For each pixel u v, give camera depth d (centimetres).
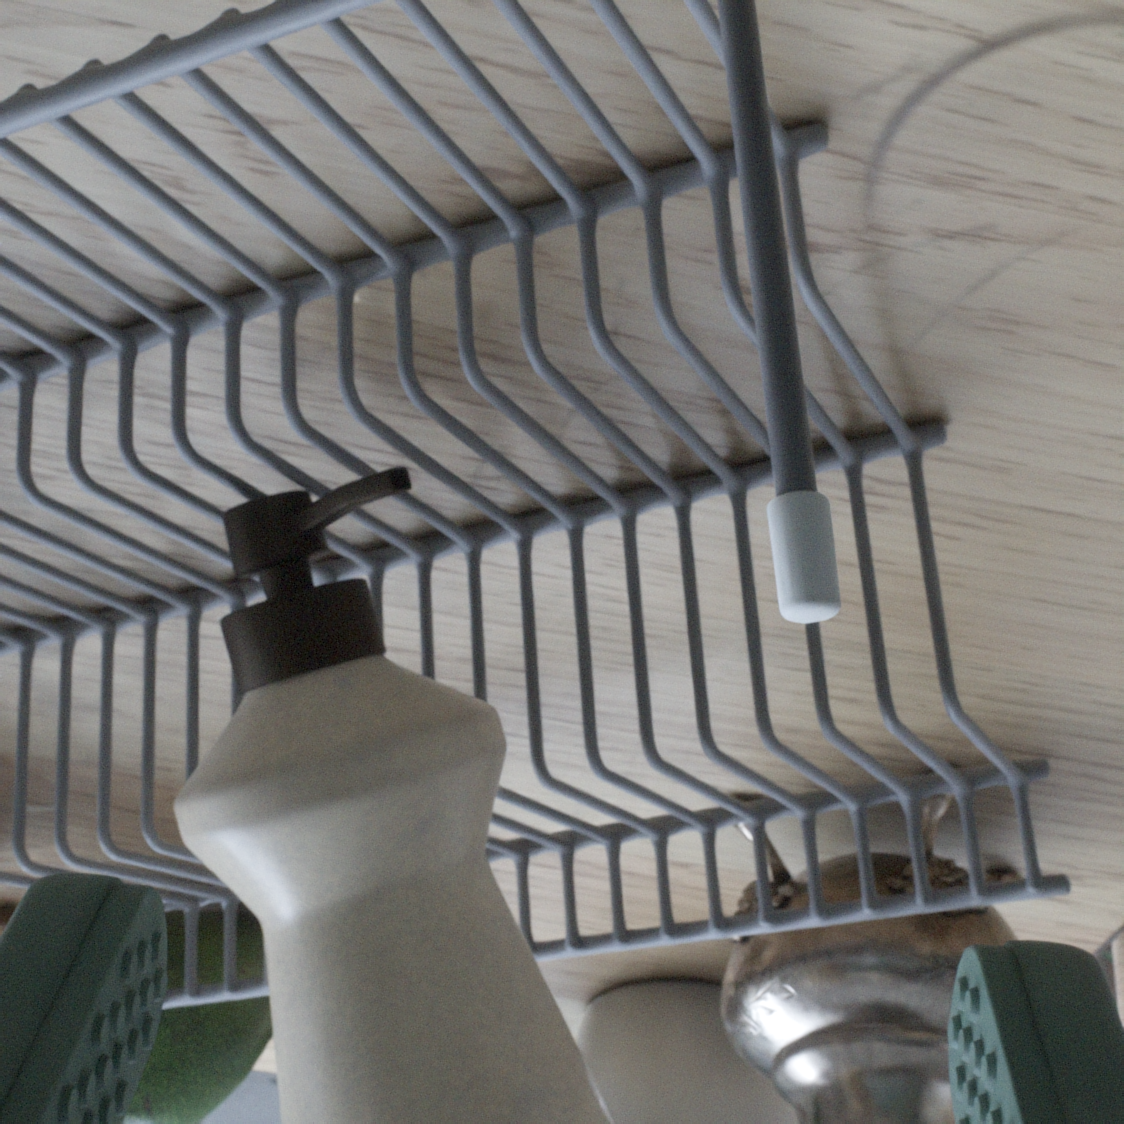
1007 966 15.0
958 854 51.0
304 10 25.6
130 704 47.9
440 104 31.2
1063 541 39.4
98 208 31.1
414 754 32.9
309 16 25.7
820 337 35.0
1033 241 32.6
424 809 33.2
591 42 29.9
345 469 39.3
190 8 30.0
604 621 43.2
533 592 39.3
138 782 51.2
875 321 34.5
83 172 33.0
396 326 33.1
